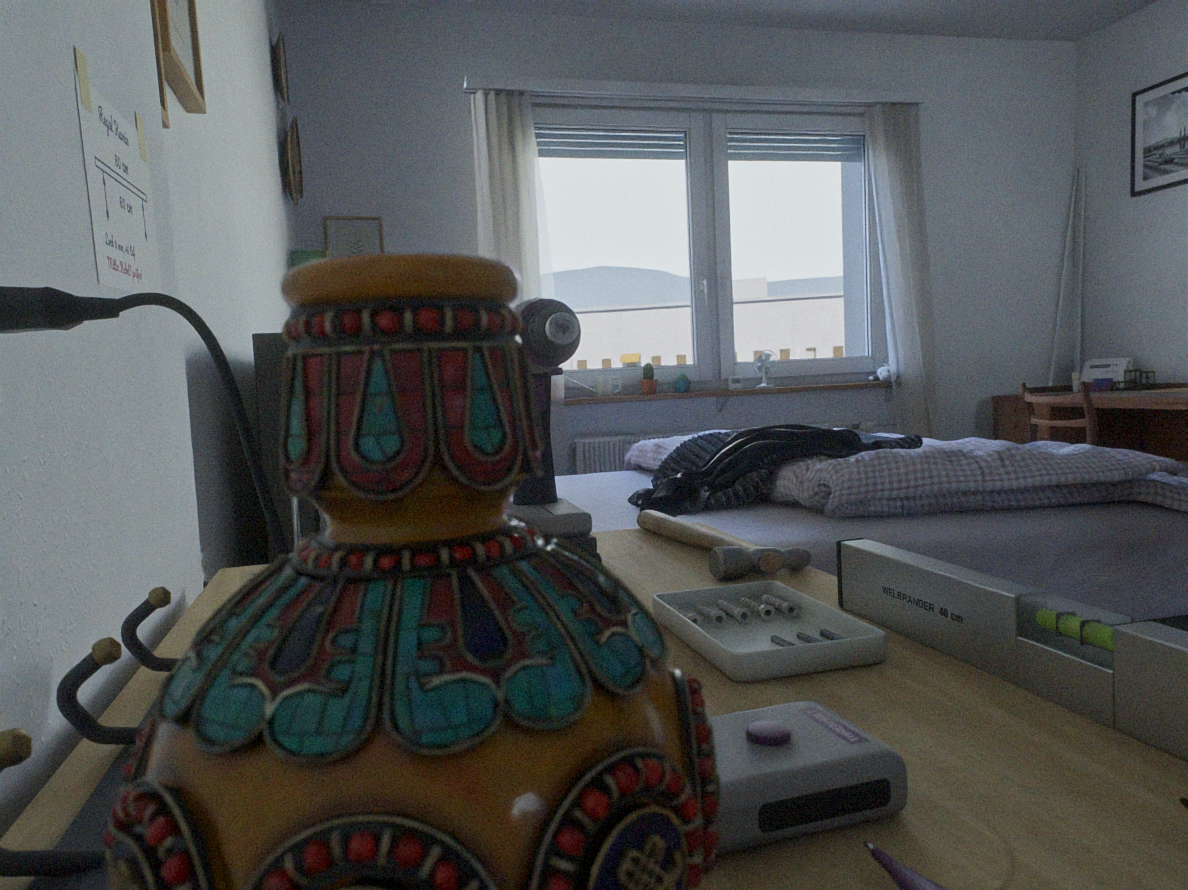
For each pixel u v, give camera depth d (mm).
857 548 610
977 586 495
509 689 162
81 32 651
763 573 750
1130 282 4765
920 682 484
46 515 507
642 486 2850
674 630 584
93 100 663
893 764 338
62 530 531
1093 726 419
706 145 4519
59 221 567
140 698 522
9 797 438
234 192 1941
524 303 719
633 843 163
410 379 177
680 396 4360
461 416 181
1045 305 5086
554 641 172
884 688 477
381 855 145
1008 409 4714
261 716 159
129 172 752
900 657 526
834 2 4282
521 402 194
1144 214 4660
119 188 715
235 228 1911
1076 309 5122
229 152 1911
